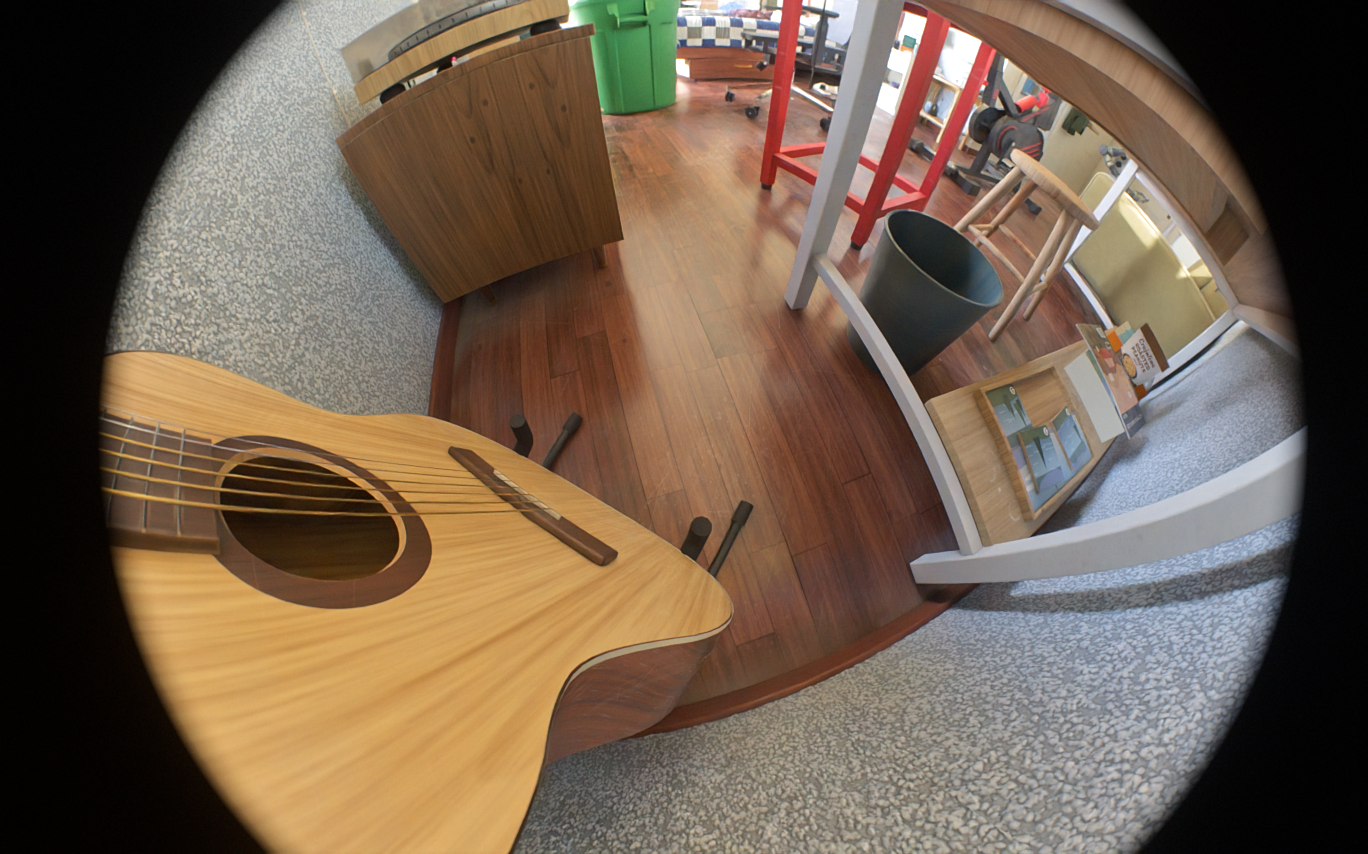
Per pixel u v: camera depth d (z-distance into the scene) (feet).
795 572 1.624
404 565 0.299
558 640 0.366
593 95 1.039
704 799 0.614
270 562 0.256
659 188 2.898
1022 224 3.474
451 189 1.171
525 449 1.291
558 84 0.920
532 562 0.533
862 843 0.288
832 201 1.402
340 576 0.411
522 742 0.184
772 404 1.975
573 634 0.398
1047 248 1.440
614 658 0.416
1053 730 0.272
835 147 1.130
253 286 0.387
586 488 1.774
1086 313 2.723
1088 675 0.319
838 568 1.628
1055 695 0.362
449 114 0.803
